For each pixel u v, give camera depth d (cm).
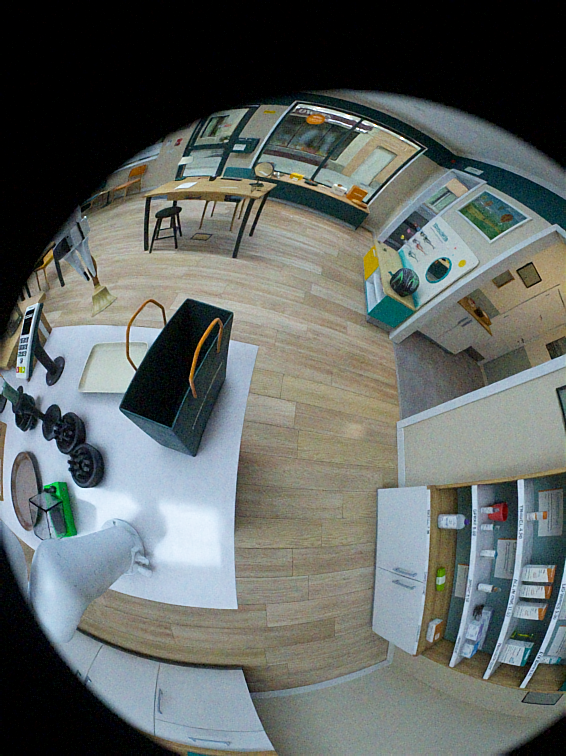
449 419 150.0
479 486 99.9
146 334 37.2
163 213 70.6
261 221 176.5
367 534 162.4
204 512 39.4
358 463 171.5
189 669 61.7
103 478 28.0
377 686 103.0
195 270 128.9
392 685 102.2
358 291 221.2
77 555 10.0
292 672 103.6
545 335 226.7
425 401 231.2
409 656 124.6
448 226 138.4
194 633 83.5
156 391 27.7
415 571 116.5
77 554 10.1
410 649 97.9
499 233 92.3
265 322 155.6
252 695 77.7
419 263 182.0
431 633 96.6
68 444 20.9
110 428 30.6
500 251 98.1
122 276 87.8
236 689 60.0
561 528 67.2
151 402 27.0
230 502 42.8
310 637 120.3
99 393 29.3
